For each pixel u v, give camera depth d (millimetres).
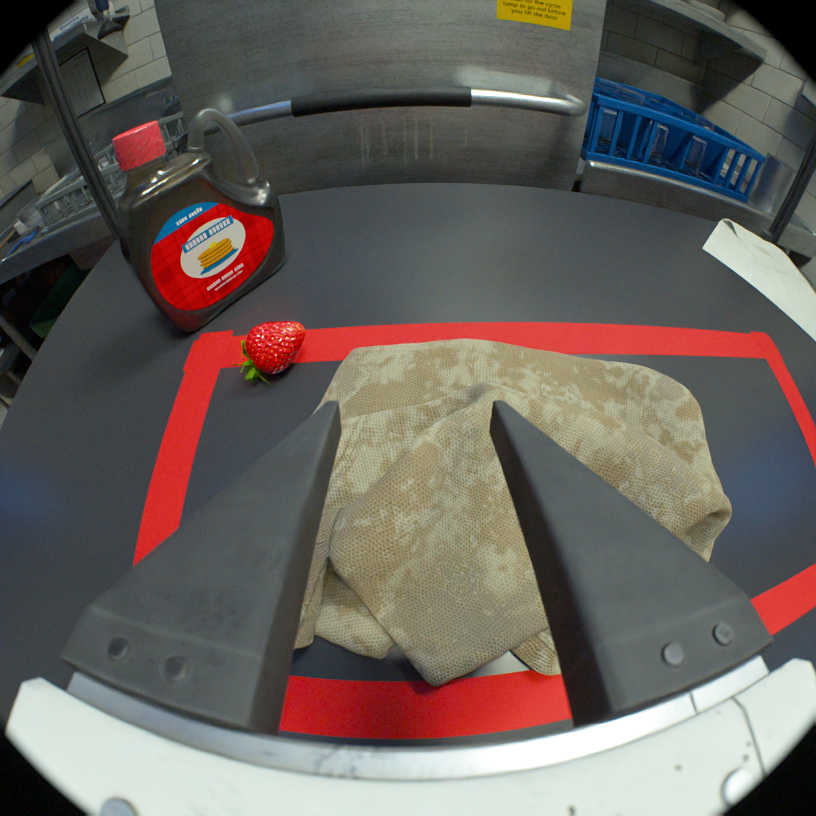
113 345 292
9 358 868
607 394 232
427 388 231
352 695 148
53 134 770
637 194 526
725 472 201
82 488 210
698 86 698
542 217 376
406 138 493
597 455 184
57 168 890
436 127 476
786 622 132
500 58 370
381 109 450
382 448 207
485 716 139
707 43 538
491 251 335
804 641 119
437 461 175
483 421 184
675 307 294
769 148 555
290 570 63
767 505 183
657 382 218
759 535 172
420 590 166
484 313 287
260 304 305
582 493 78
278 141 483
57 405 255
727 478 199
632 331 276
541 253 335
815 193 452
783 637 127
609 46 705
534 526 78
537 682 147
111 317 317
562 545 65
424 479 167
